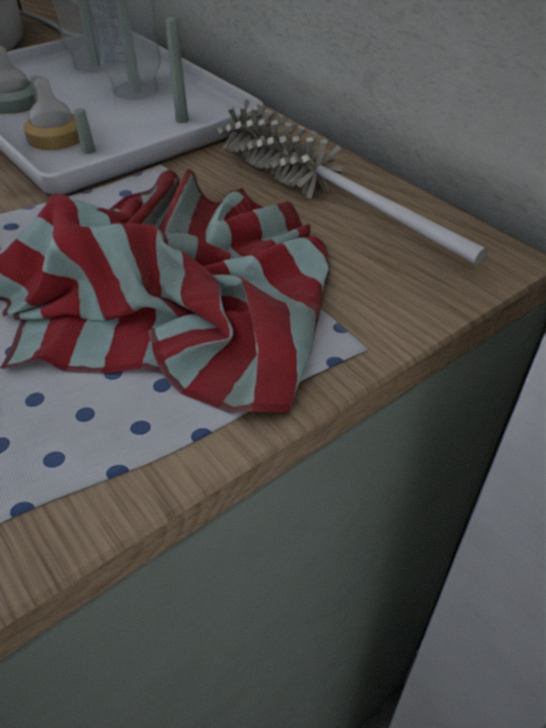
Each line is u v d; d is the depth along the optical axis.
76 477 0.351
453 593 0.492
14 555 0.319
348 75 0.607
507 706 0.508
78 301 0.437
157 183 0.538
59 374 0.407
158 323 0.438
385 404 0.422
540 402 0.333
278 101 0.708
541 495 0.365
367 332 0.434
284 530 0.435
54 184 0.550
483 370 0.500
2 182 0.580
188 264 0.430
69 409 0.386
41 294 0.434
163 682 0.451
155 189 0.546
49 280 0.432
